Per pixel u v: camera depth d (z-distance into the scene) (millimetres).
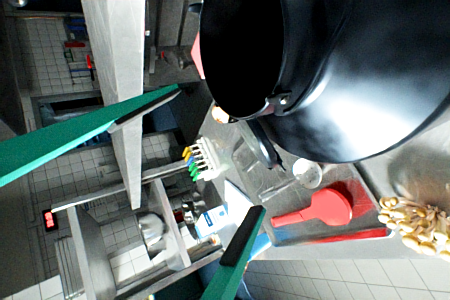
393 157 382
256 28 256
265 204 756
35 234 2818
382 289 1461
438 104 116
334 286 1828
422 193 359
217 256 1240
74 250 1195
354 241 493
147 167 3709
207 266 5132
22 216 2884
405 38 109
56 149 55
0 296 2512
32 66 3800
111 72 354
